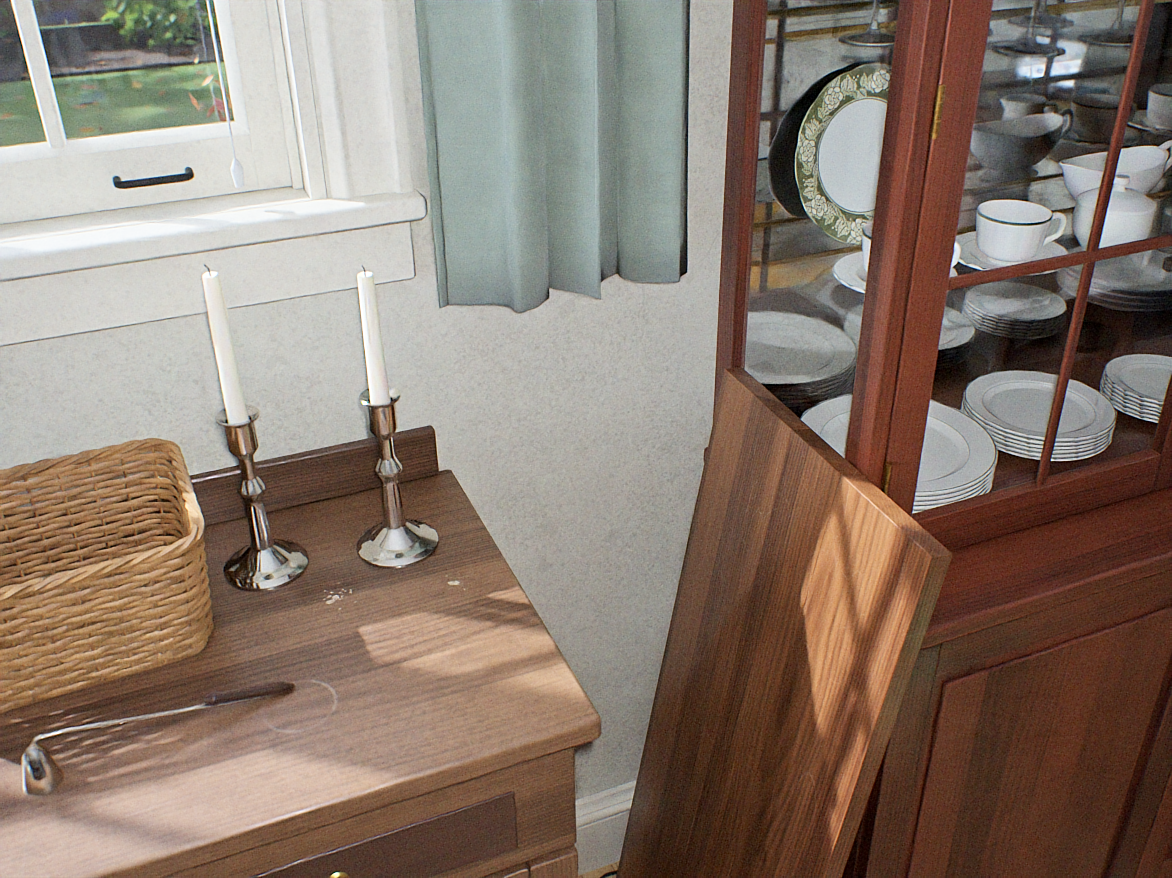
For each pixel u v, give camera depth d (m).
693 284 1.538
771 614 1.438
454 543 1.340
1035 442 1.557
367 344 1.199
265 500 1.390
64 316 1.219
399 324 1.396
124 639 1.116
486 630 1.202
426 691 1.123
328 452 1.395
